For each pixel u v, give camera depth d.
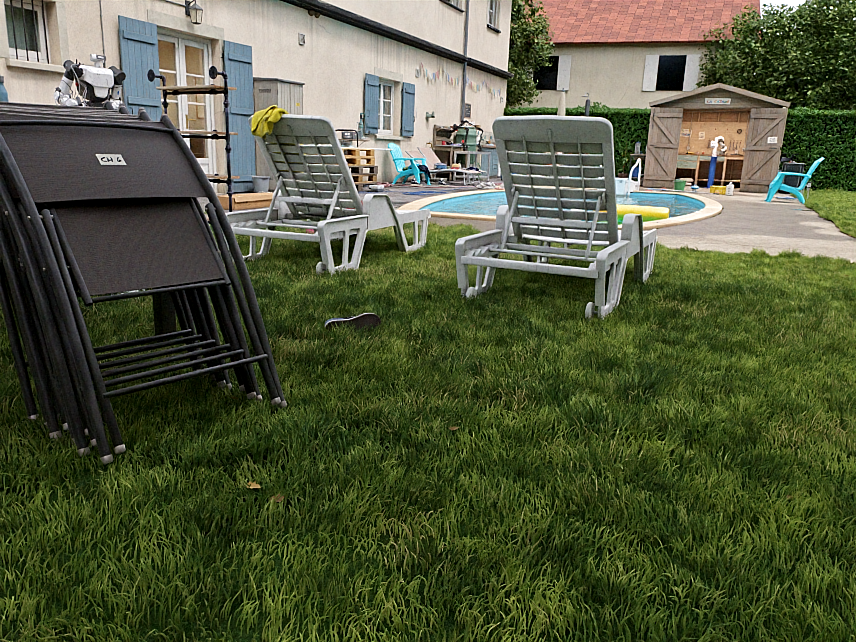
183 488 1.514
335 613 1.125
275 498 1.450
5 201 1.669
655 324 3.067
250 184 10.549
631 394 2.163
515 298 3.404
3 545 1.244
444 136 17.397
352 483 1.578
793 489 1.560
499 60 20.425
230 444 1.678
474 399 2.097
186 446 1.664
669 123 16.644
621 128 20.110
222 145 10.004
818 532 1.380
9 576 1.184
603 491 1.514
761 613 1.144
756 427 1.970
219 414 1.907
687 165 18.512
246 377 1.990
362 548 1.324
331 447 1.762
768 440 1.835
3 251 1.726
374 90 13.680
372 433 1.780
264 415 1.884
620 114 20.106
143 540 1.267
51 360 1.704
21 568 1.227
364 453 1.695
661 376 2.265
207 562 1.263
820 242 6.622
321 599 1.136
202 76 9.674
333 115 12.575
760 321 3.212
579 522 1.386
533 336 2.699
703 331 2.974
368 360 2.380
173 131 2.108
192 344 2.025
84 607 1.104
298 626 1.059
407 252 4.970
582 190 3.410
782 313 3.442
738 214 9.685
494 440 1.802
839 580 1.217
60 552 1.223
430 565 1.255
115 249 1.794
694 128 18.719
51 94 7.428
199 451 1.653
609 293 3.300
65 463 1.556
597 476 1.654
